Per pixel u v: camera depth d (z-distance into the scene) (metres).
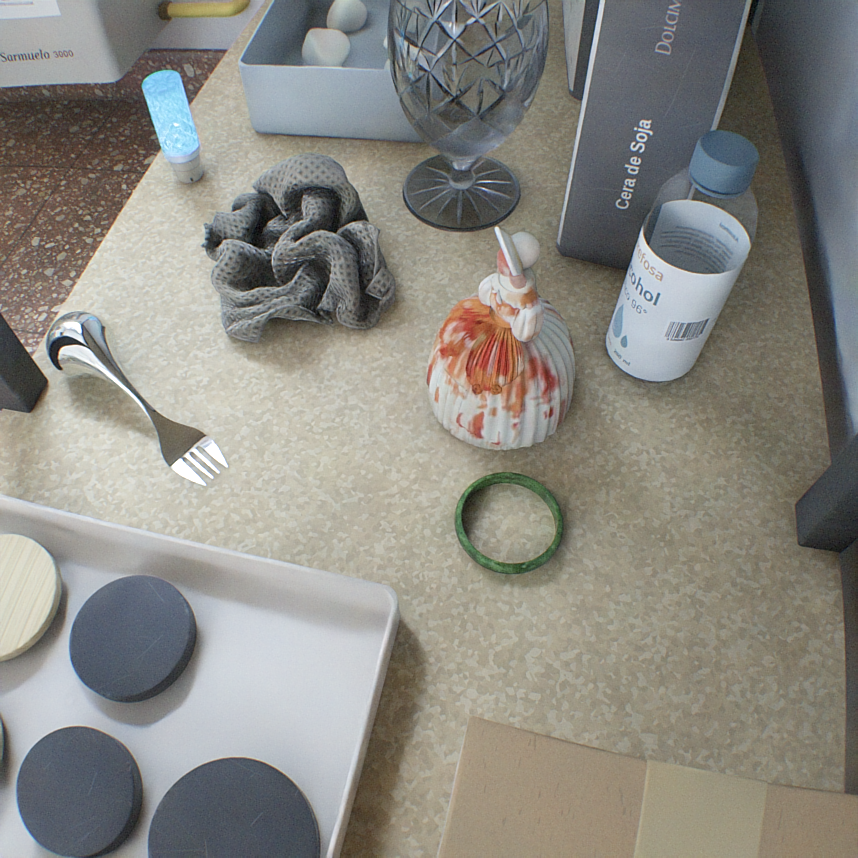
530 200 0.588
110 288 0.546
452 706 0.376
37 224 0.948
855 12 0.522
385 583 0.413
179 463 0.458
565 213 0.517
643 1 0.373
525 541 0.426
